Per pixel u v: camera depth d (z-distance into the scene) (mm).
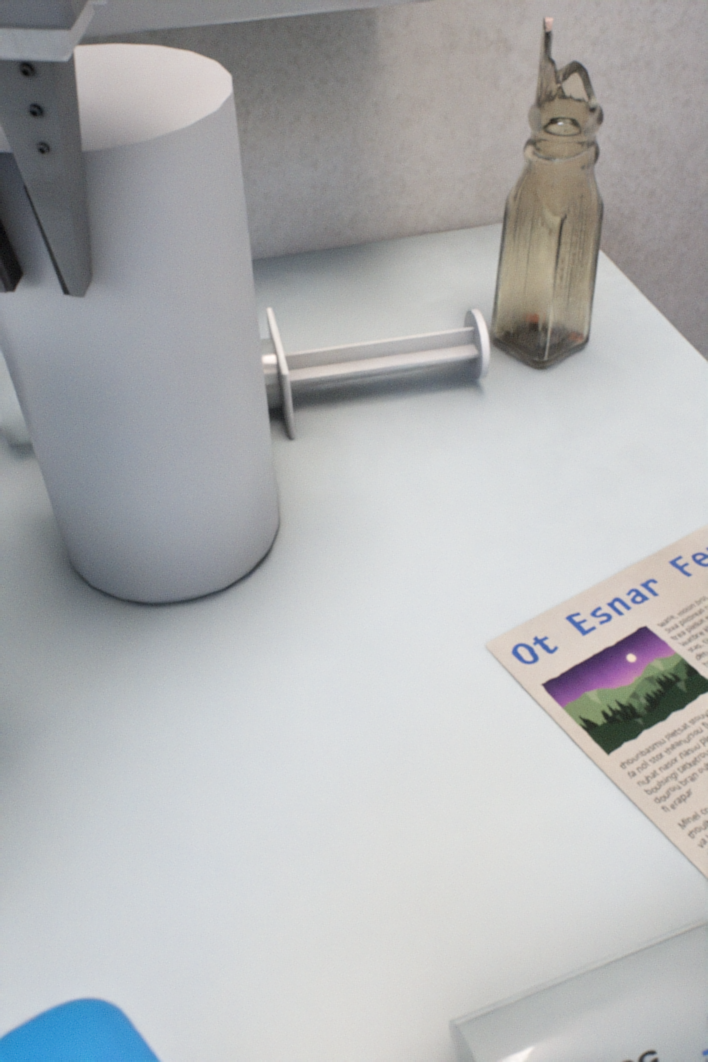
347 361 414
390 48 470
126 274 251
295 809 280
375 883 263
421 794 283
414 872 265
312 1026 237
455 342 418
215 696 310
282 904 260
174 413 284
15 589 347
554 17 481
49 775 290
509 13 474
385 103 487
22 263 249
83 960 250
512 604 336
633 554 352
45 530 369
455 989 242
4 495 384
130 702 309
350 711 305
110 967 248
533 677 312
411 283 498
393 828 275
